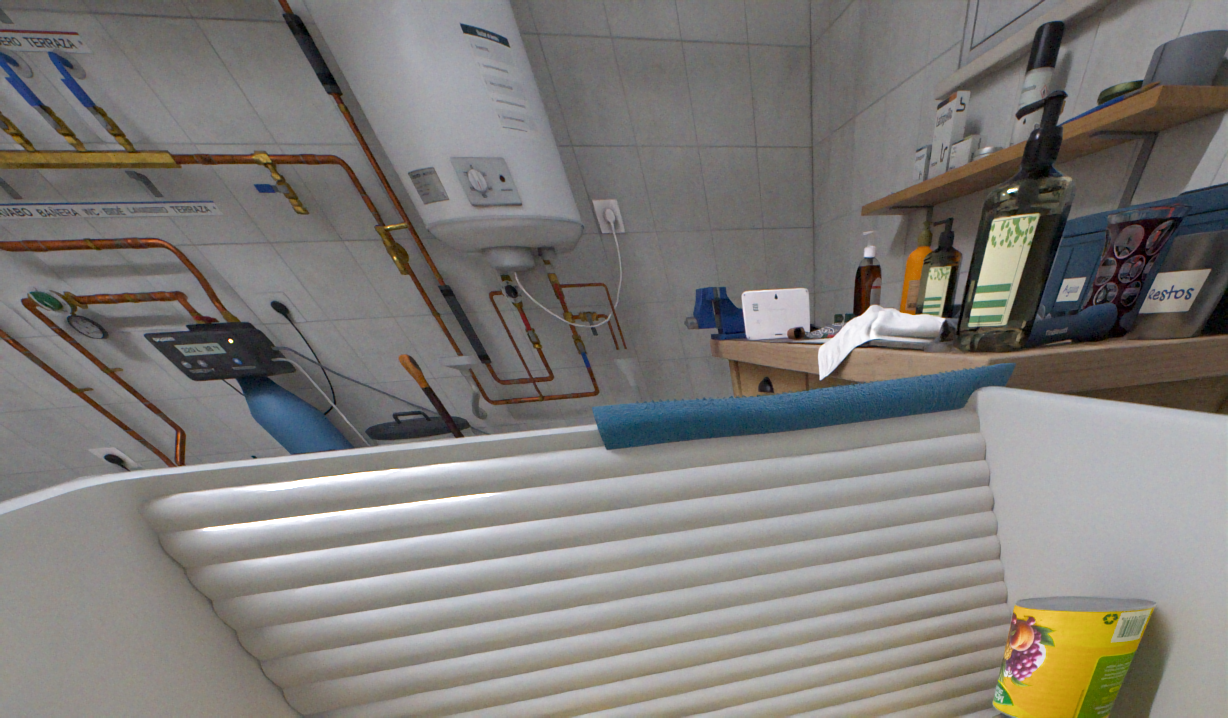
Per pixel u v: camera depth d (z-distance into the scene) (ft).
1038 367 1.659
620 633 1.016
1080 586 1.001
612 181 4.541
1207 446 0.690
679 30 3.946
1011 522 1.113
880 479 1.056
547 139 3.680
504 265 4.138
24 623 0.588
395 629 0.912
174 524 0.791
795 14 4.041
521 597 0.946
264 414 4.576
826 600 1.106
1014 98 2.835
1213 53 1.914
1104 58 2.378
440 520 0.876
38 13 3.183
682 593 1.025
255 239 4.228
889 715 1.251
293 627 0.873
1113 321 1.830
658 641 1.043
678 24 3.920
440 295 4.861
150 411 4.974
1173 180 2.318
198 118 3.665
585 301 5.224
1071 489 0.929
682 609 1.034
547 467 0.892
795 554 1.055
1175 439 0.725
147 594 0.740
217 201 4.005
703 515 0.986
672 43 3.988
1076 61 2.487
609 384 5.960
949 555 1.149
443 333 5.113
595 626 1.002
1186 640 0.834
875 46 3.589
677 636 1.048
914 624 1.188
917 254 3.679
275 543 0.828
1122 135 2.272
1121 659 0.842
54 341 4.392
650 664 1.050
